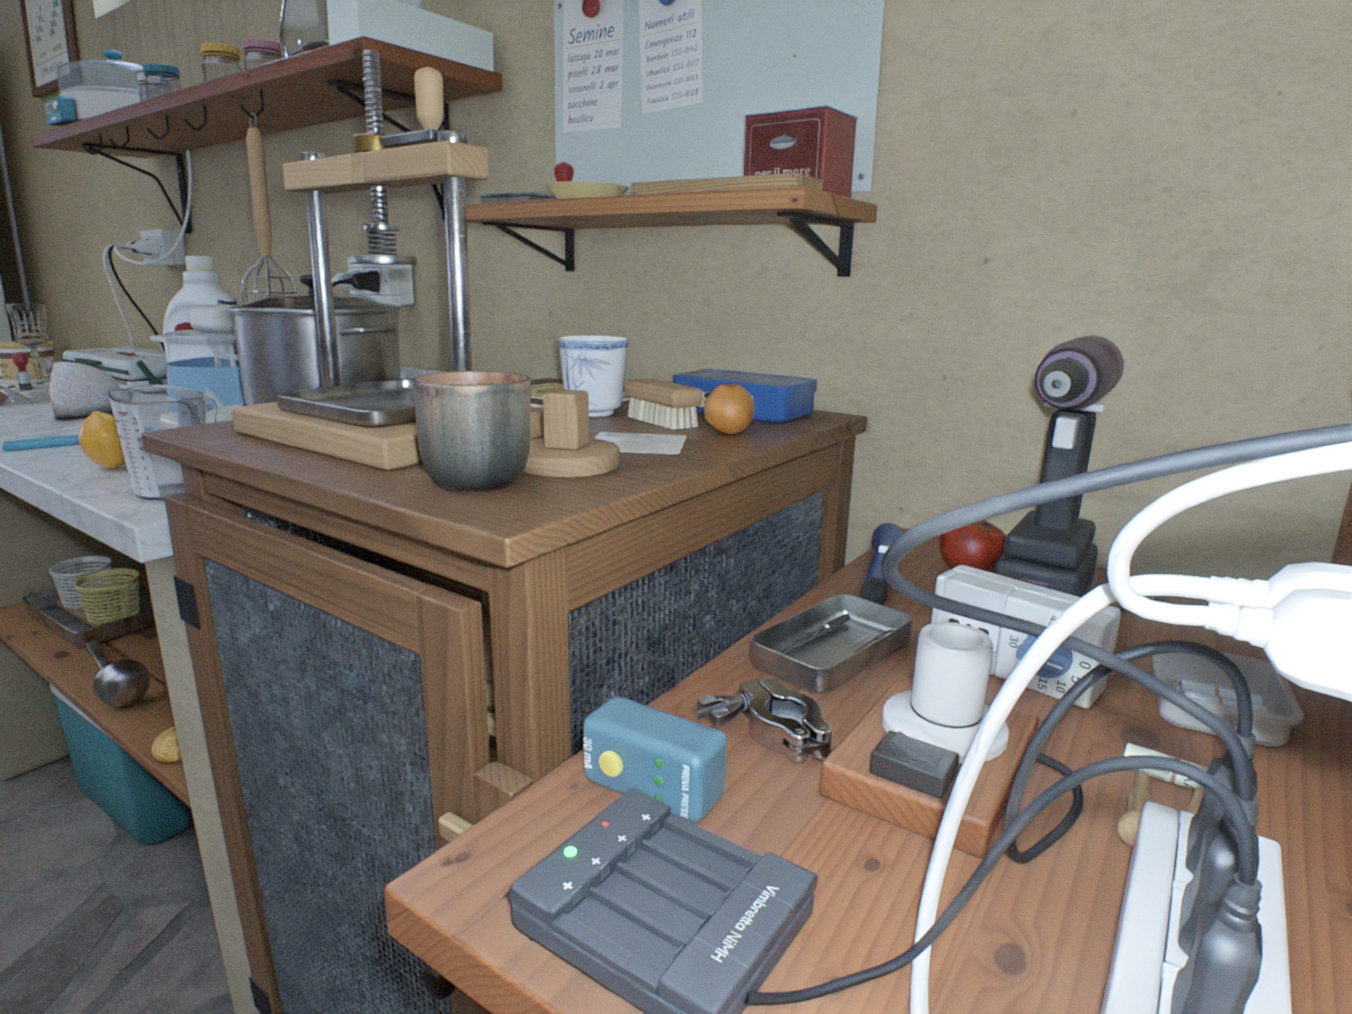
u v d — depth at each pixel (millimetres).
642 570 629
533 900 320
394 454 627
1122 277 754
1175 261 726
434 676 559
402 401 784
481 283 1265
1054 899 357
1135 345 760
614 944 305
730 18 921
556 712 560
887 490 944
